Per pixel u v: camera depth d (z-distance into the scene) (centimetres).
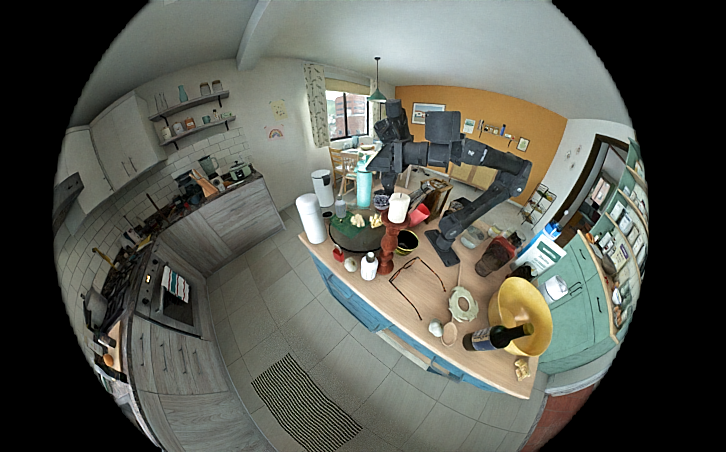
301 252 158.3
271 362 69.6
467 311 28.3
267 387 53.5
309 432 31.3
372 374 66.2
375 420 39.5
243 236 141.9
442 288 36.0
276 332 89.2
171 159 79.0
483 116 187.8
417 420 34.8
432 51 90.5
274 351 76.8
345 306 95.1
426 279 39.2
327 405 48.6
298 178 227.9
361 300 45.7
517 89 87.4
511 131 159.4
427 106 261.9
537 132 116.0
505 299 26.5
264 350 76.1
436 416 33.7
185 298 61.0
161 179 76.7
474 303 29.6
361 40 88.6
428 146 25.9
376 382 61.4
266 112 137.9
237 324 88.9
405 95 279.7
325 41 87.3
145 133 36.9
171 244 77.0
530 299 20.5
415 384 56.3
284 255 154.9
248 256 152.7
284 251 159.7
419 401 45.8
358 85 205.5
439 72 146.4
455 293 32.8
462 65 100.4
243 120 123.0
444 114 17.9
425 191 40.0
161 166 72.1
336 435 30.9
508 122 154.8
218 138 111.7
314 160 234.5
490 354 17.9
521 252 36.5
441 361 27.4
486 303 29.0
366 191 63.2
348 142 271.8
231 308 99.8
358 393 56.0
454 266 41.3
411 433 27.6
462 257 43.7
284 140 177.2
